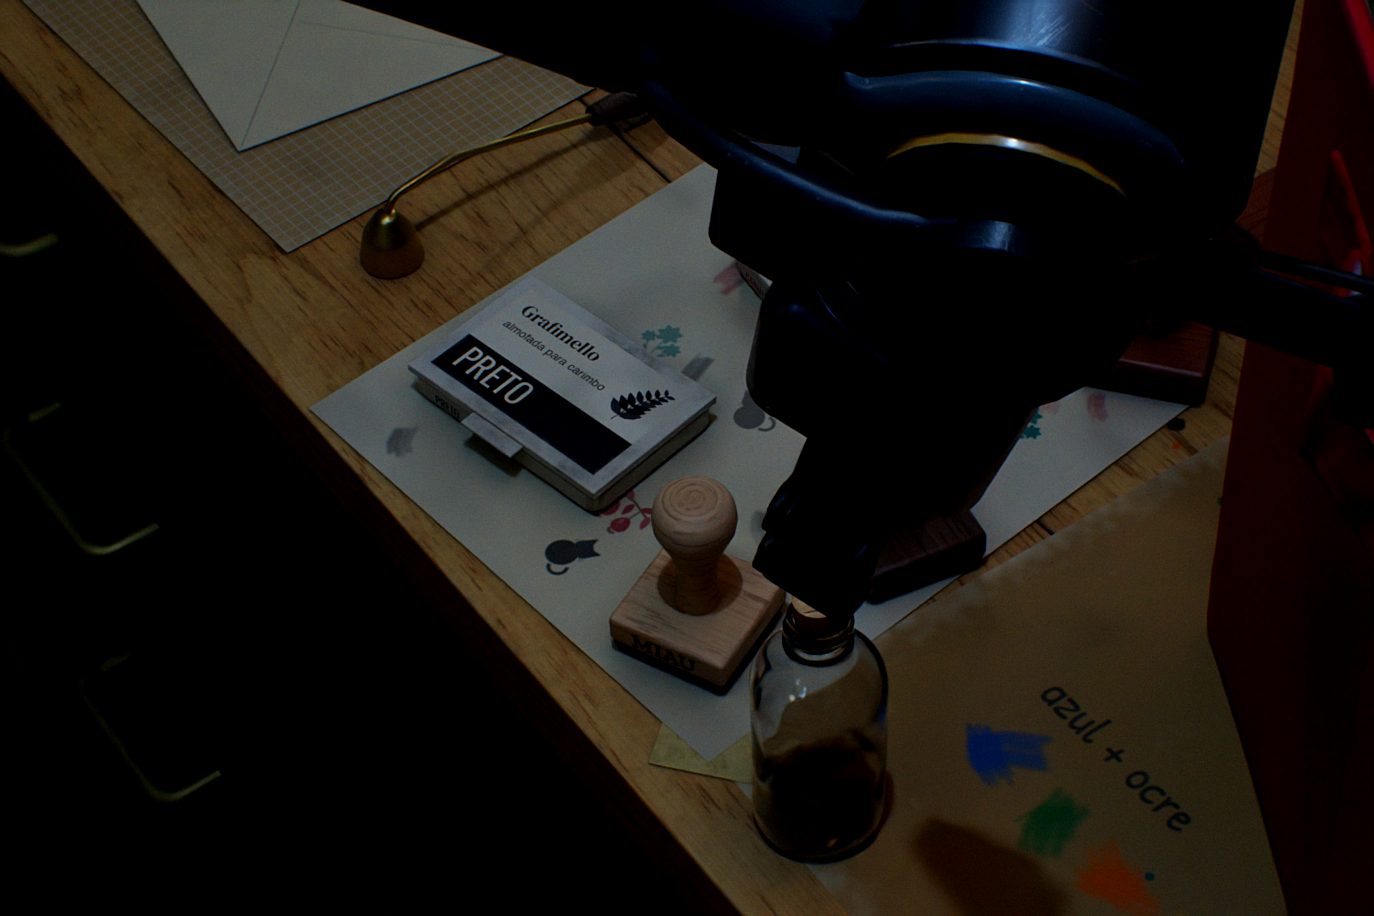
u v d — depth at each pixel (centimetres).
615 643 91.8
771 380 54.1
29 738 184.4
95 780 182.0
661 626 90.1
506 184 106.8
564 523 95.3
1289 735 81.3
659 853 88.8
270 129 108.9
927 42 41.4
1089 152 41.7
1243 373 82.3
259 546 119.3
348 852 131.2
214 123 109.4
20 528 161.8
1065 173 41.9
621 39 43.6
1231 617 87.2
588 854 141.4
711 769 88.4
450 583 94.1
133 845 178.6
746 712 89.8
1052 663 90.8
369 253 103.2
